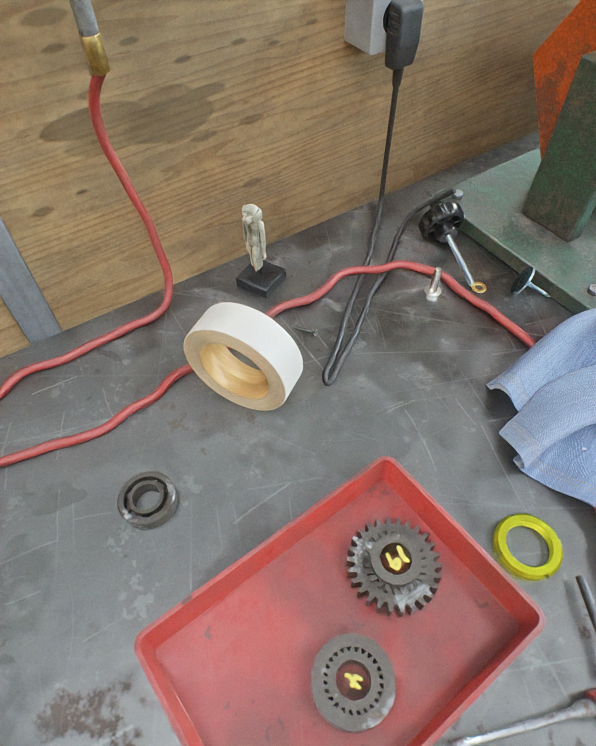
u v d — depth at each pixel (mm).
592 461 493
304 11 566
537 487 497
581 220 648
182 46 522
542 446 470
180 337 618
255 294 659
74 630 427
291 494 496
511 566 445
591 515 479
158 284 708
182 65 534
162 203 628
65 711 394
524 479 502
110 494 499
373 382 574
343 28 605
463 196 740
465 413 548
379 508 483
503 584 418
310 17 575
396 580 420
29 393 572
